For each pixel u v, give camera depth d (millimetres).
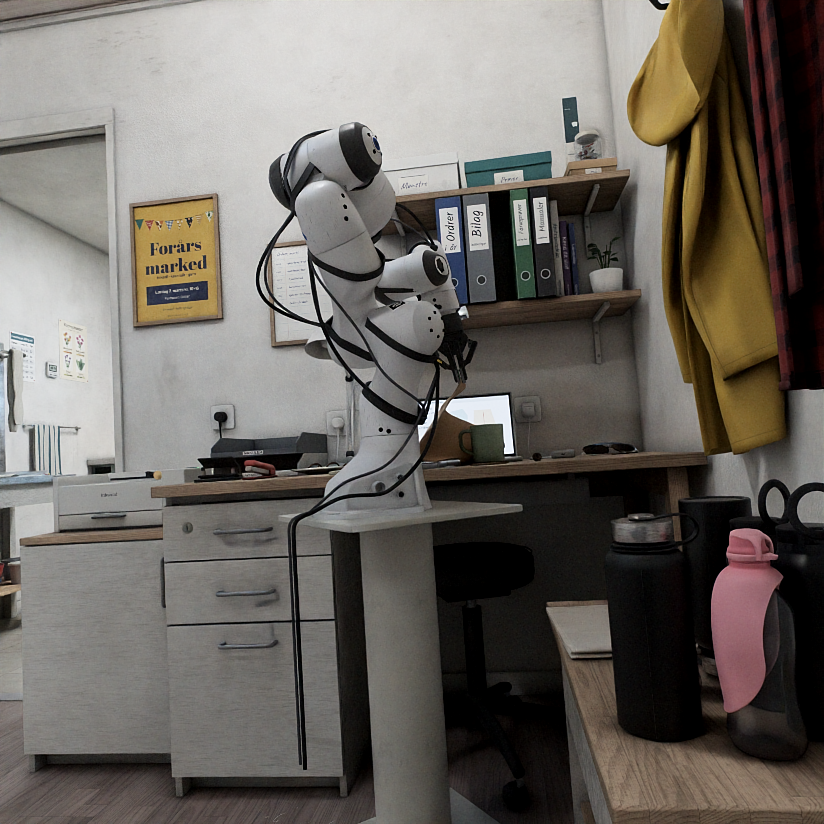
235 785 1550
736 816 551
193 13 2330
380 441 1158
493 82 2169
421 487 1157
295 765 1470
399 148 2195
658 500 1877
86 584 1694
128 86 2344
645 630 691
